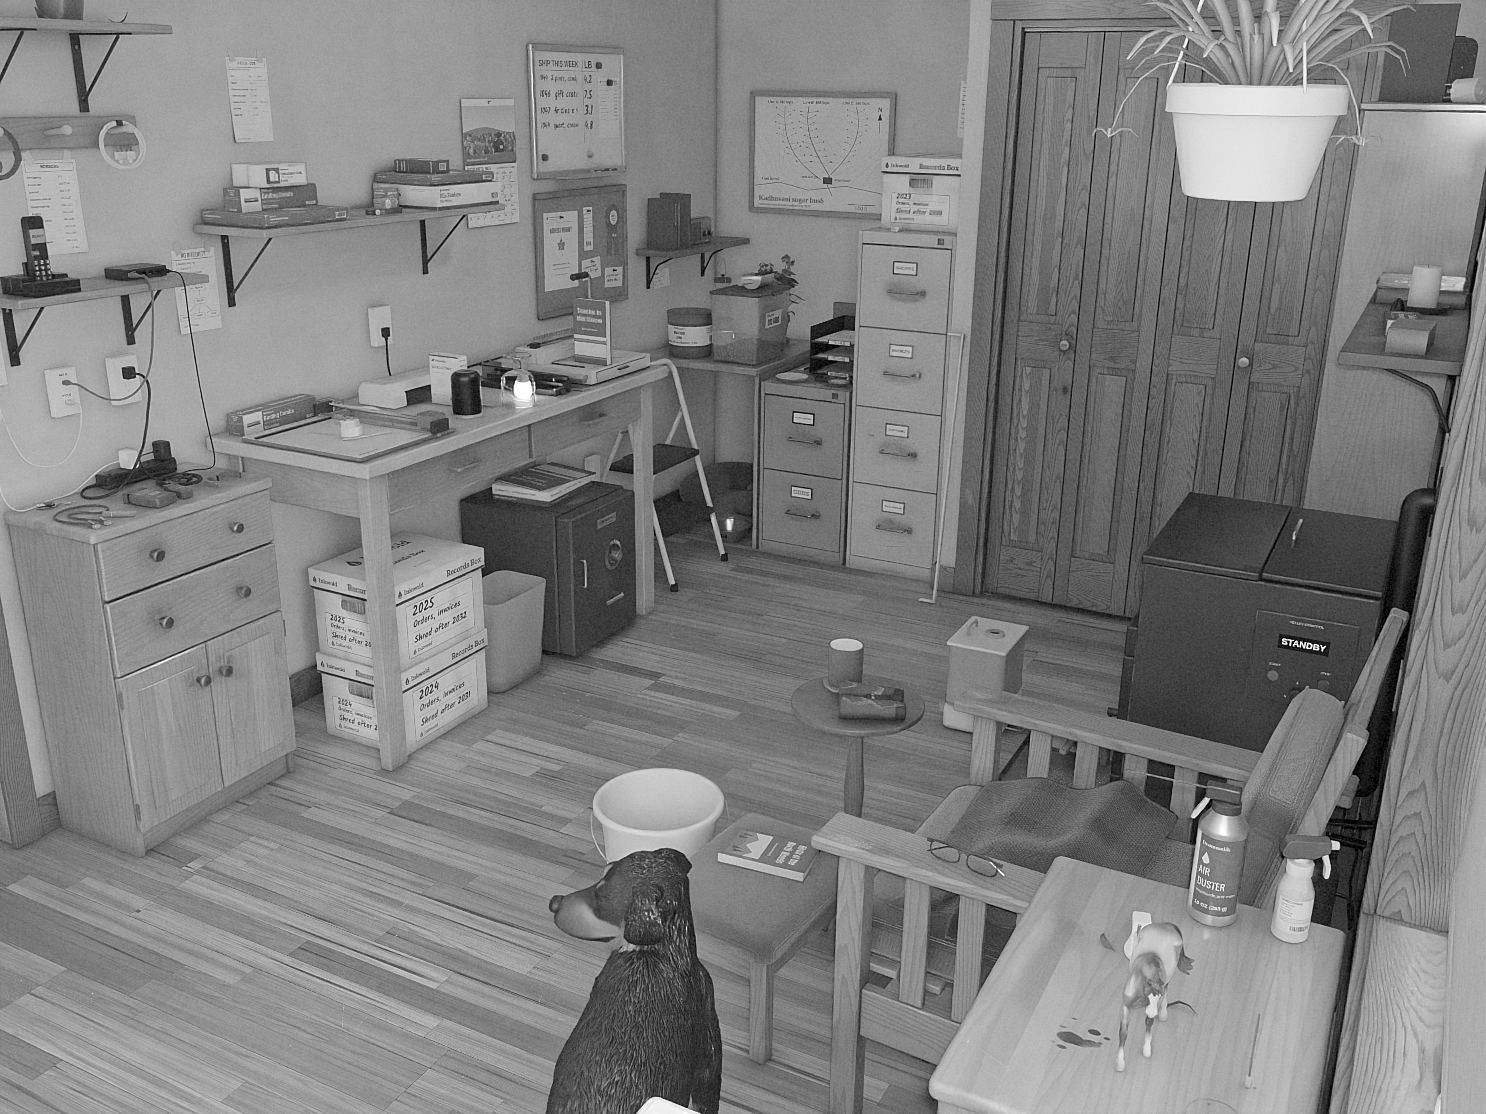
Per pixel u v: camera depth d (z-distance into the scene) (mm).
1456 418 1600
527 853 3355
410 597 3722
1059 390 4751
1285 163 1289
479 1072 2611
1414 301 2984
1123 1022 1542
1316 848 1749
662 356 5543
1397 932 1772
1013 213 4650
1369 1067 1526
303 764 3779
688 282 5859
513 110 4602
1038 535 4953
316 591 3812
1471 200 3278
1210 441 4557
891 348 5026
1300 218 4237
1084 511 4838
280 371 3876
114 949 2967
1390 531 3074
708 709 4141
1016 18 4412
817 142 5656
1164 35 4268
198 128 3495
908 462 5128
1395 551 2906
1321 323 4291
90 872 3253
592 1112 1870
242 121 3613
